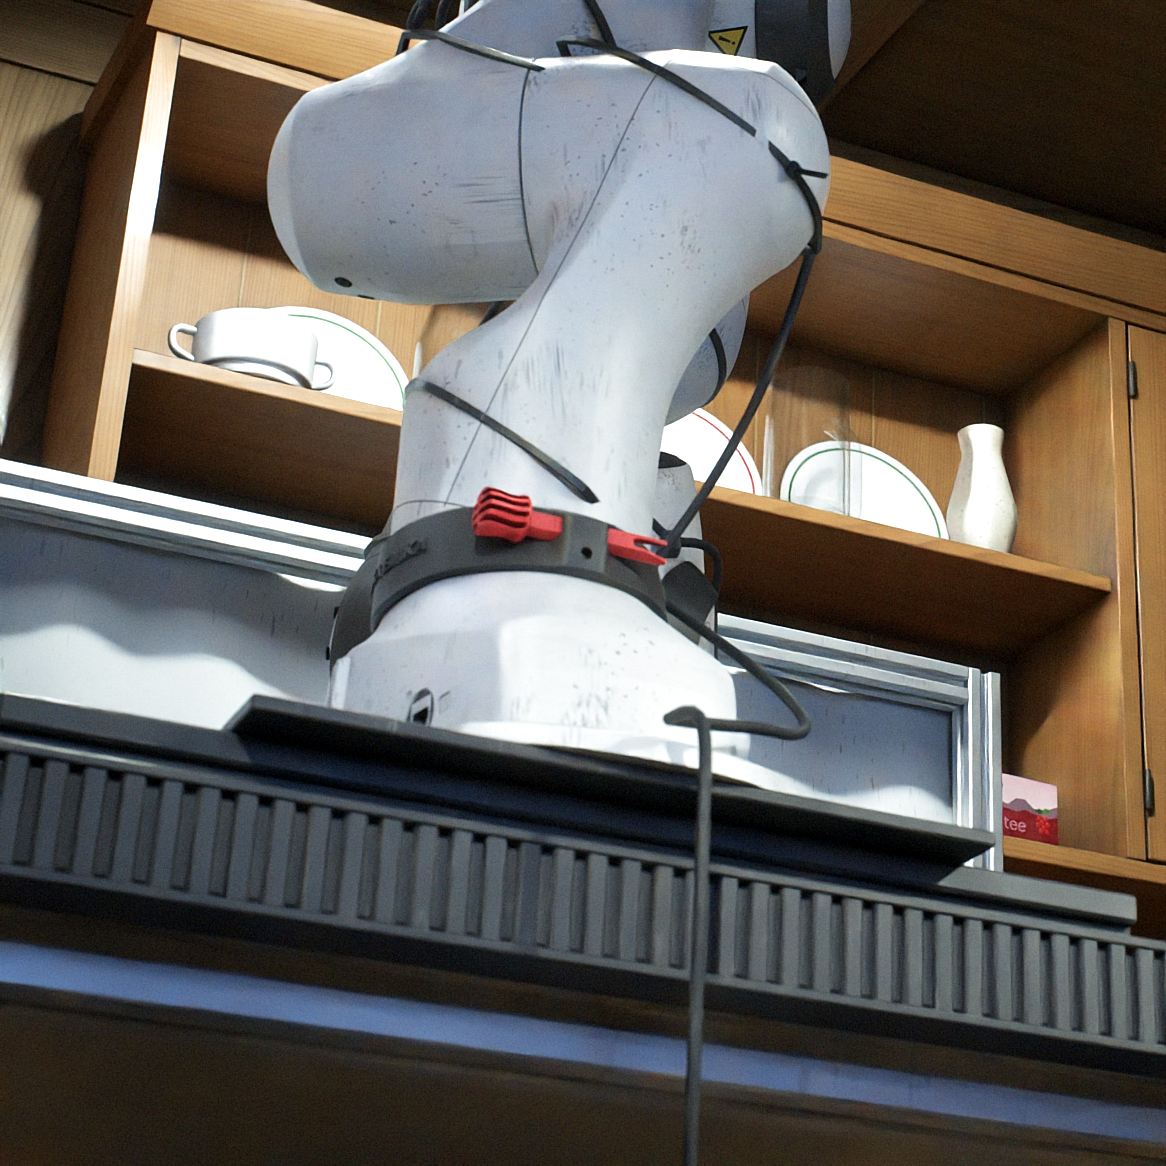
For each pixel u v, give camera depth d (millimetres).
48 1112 1234
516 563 1156
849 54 3089
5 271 2752
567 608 1111
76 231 2796
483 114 1283
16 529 2048
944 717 2364
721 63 1297
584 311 1234
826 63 1602
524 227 1280
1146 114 3253
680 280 1261
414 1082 1192
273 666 2099
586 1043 1018
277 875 948
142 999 949
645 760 1049
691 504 1291
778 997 1019
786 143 1280
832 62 1611
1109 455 3011
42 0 2891
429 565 1169
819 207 1308
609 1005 1039
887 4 3010
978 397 3241
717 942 1016
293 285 2874
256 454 2666
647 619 1134
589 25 1388
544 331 1226
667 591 1406
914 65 3169
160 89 2636
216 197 2875
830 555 2859
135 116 2655
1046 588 2929
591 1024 1023
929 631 3024
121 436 2635
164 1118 1243
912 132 3285
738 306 1576
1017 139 3298
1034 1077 1112
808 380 3135
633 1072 1023
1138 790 2833
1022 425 3199
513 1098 1214
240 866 943
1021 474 3174
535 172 1272
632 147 1265
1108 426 3028
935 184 3335
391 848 971
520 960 981
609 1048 1022
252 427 2619
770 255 1293
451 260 1292
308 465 2686
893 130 3282
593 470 1207
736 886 1028
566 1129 1260
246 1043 988
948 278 3017
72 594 2040
